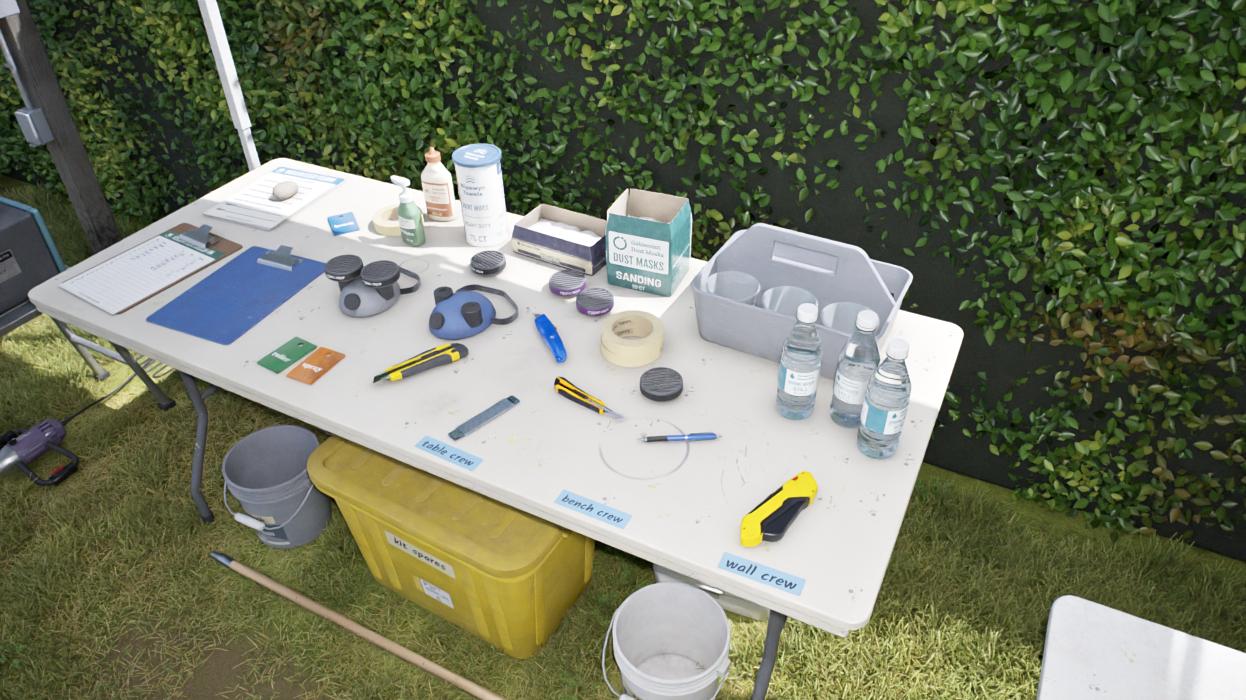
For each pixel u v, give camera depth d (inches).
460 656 74.66
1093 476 83.72
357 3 91.22
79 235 135.82
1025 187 69.13
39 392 103.26
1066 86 61.73
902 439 54.89
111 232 128.06
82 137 131.50
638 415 57.17
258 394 60.22
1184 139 63.82
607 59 83.50
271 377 61.01
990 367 82.50
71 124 118.07
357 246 75.74
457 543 65.43
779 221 84.18
